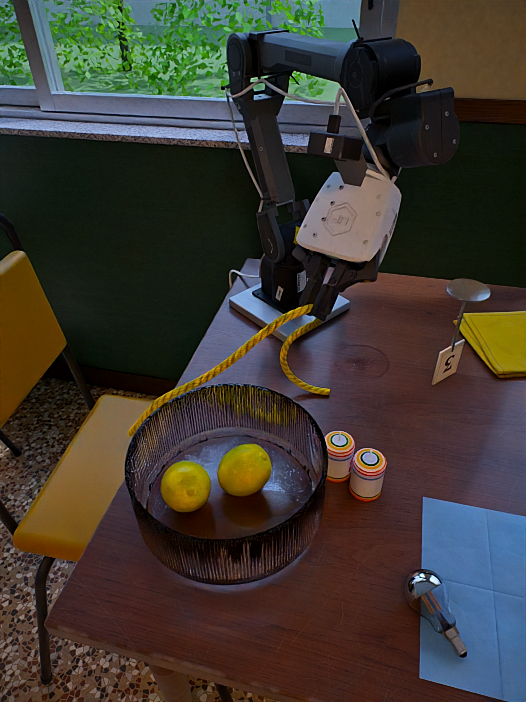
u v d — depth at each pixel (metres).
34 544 0.932
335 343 0.895
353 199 0.598
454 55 1.022
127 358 1.809
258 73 0.759
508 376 0.814
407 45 0.574
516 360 0.837
